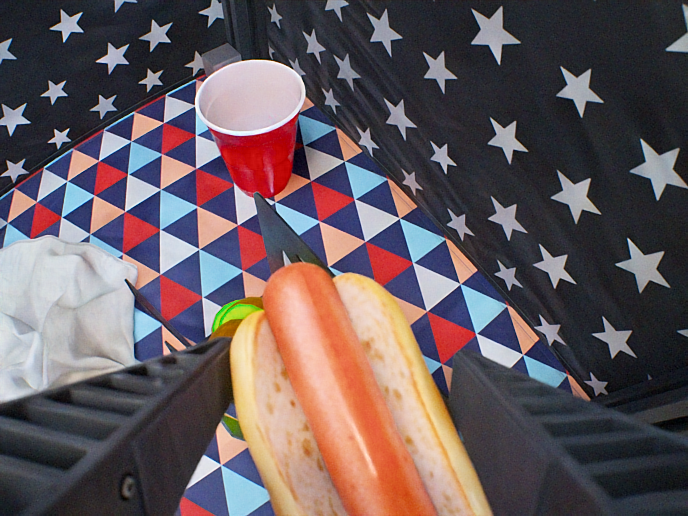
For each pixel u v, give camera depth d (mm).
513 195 321
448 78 305
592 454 57
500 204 340
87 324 345
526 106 261
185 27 452
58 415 58
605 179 238
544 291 351
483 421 83
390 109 391
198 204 441
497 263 388
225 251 418
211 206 440
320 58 435
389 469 85
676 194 197
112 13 374
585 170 249
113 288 376
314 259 245
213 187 451
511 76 256
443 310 402
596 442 57
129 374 78
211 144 477
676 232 209
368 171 469
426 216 447
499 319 400
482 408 85
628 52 177
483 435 82
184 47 475
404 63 335
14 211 428
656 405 240
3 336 351
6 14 300
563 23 200
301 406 97
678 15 147
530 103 256
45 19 327
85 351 333
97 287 387
